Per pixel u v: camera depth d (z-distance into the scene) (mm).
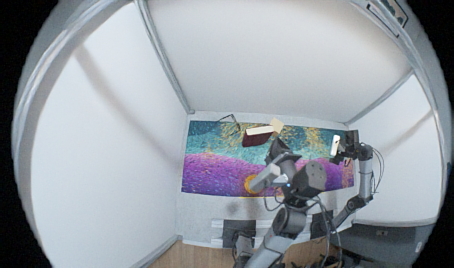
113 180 286
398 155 400
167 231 597
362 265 681
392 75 336
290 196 277
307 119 973
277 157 349
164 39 414
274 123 860
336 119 942
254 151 884
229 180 821
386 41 199
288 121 962
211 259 1282
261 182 294
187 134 918
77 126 164
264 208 763
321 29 324
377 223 428
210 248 1341
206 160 860
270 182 287
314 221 680
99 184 228
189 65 568
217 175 830
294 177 287
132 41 290
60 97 102
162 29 367
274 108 898
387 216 369
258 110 938
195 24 368
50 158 82
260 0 274
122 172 331
